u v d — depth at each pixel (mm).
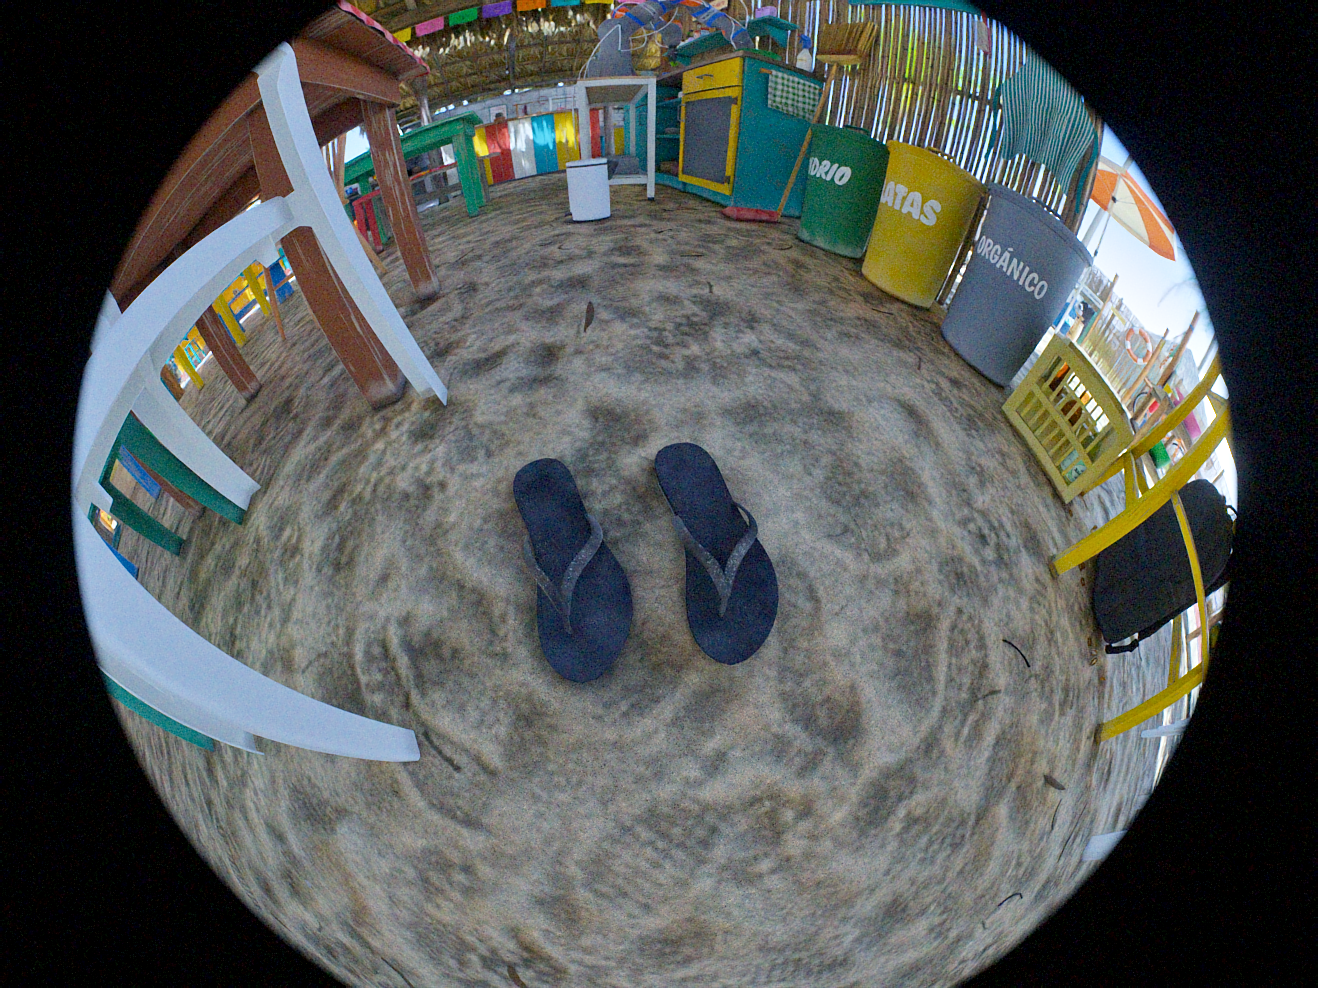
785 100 705
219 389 757
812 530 373
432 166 2164
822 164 719
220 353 381
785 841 186
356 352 381
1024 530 360
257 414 533
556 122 2424
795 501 394
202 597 232
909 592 324
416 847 154
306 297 260
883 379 544
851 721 251
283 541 337
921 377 557
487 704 262
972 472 423
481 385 506
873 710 255
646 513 385
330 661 256
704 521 358
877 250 749
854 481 407
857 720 251
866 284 836
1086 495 403
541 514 360
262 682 94
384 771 199
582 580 322
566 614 279
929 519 377
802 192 1208
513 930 108
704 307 638
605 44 576
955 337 632
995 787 155
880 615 314
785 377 522
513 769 228
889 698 260
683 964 91
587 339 565
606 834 197
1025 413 453
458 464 418
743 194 1194
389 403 498
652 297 660
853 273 880
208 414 629
